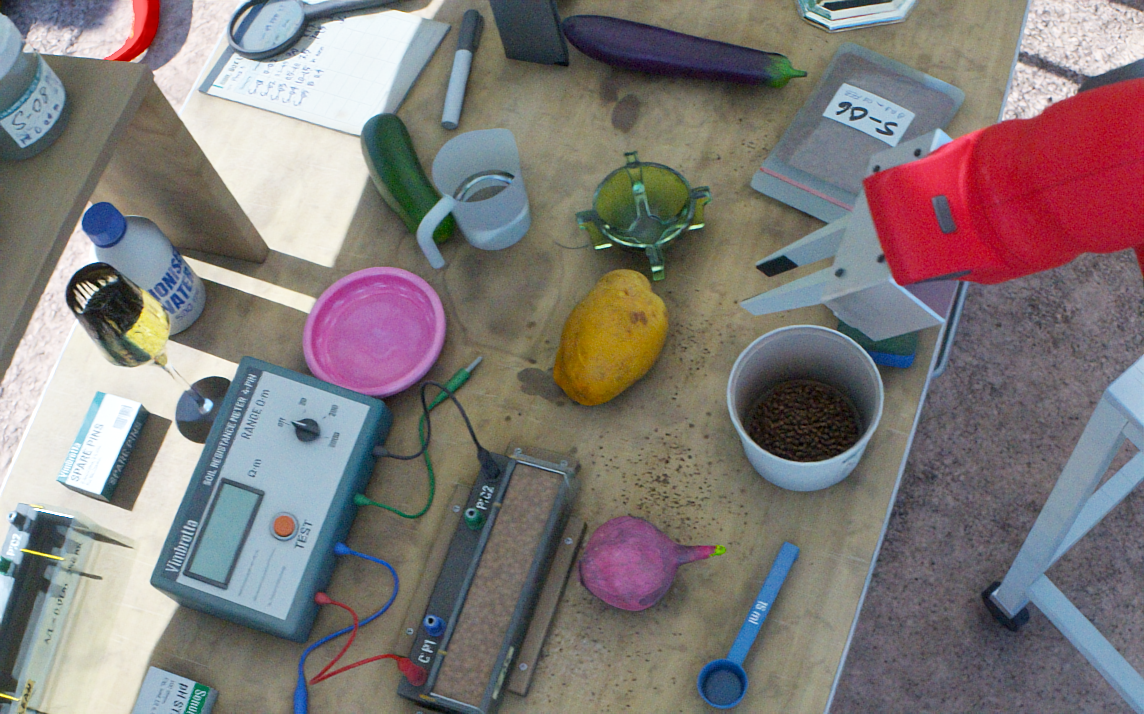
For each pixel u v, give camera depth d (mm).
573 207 1194
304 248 1224
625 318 1089
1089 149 636
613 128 1205
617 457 1144
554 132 1213
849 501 1110
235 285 1227
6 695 1153
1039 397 1925
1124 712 1826
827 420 1110
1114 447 1233
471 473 1158
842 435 1105
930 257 716
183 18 2273
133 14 2294
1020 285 1960
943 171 711
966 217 717
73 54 2295
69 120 937
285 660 1150
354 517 1165
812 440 1113
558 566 1118
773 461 1054
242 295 1224
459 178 1172
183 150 1035
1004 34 1174
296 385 1131
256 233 1194
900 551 1911
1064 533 1498
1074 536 1673
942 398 1944
